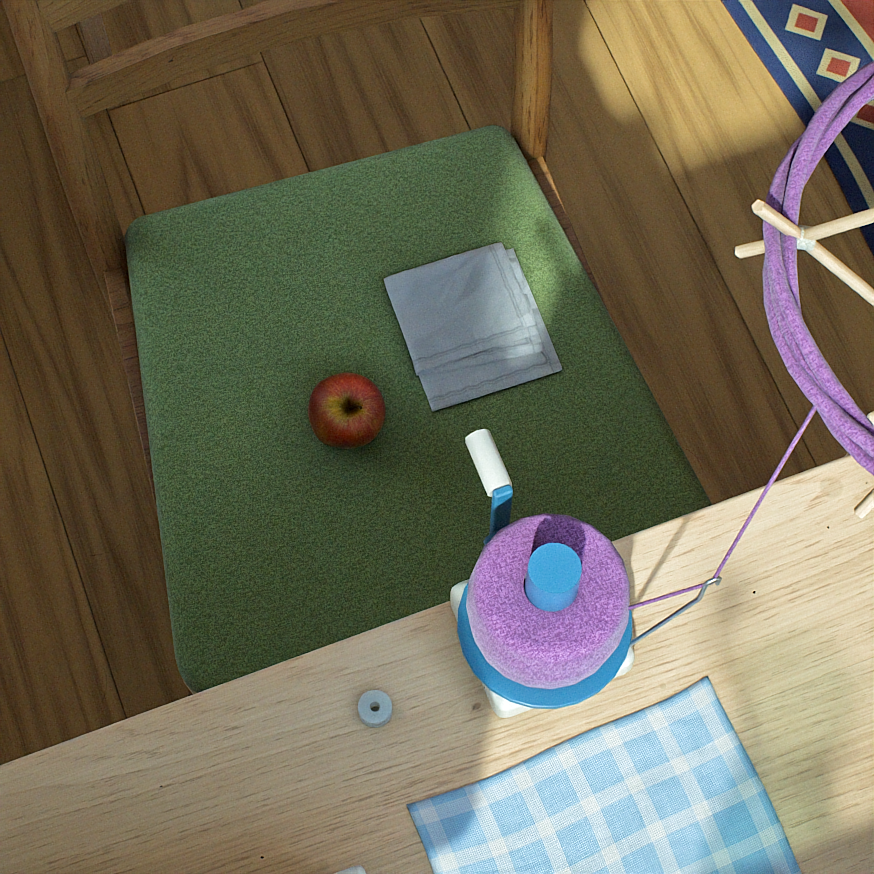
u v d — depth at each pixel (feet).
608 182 6.837
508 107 6.963
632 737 3.560
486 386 4.822
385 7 4.629
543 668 3.307
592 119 6.943
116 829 3.493
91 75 4.476
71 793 3.520
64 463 6.401
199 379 4.837
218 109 6.958
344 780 3.530
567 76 7.016
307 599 4.604
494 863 3.467
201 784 3.526
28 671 6.113
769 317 2.899
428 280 4.919
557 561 3.234
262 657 4.546
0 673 6.111
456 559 4.645
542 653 3.270
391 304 4.922
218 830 3.493
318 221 5.020
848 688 3.600
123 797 3.517
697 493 4.721
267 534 4.670
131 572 6.247
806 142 2.967
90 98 4.526
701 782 3.527
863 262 6.708
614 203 6.803
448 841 3.482
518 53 4.855
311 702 3.589
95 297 6.651
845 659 3.623
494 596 3.307
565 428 4.784
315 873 3.462
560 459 4.750
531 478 4.730
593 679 3.484
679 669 3.615
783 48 7.027
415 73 7.021
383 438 4.772
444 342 4.863
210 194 6.816
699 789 3.522
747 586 3.681
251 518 4.687
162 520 4.702
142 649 6.143
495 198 5.048
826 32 7.057
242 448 4.761
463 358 4.849
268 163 6.867
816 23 7.073
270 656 4.547
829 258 2.992
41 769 3.537
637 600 3.670
